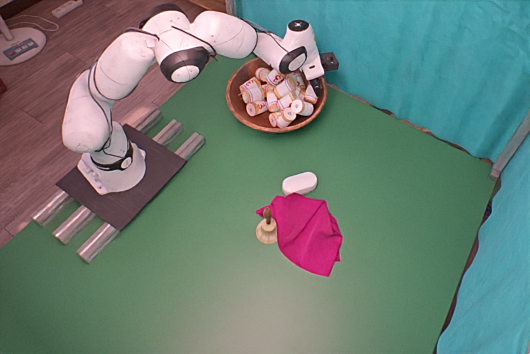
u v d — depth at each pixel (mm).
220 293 1272
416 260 1370
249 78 1736
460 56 1405
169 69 1056
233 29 1148
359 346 1204
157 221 1402
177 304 1246
